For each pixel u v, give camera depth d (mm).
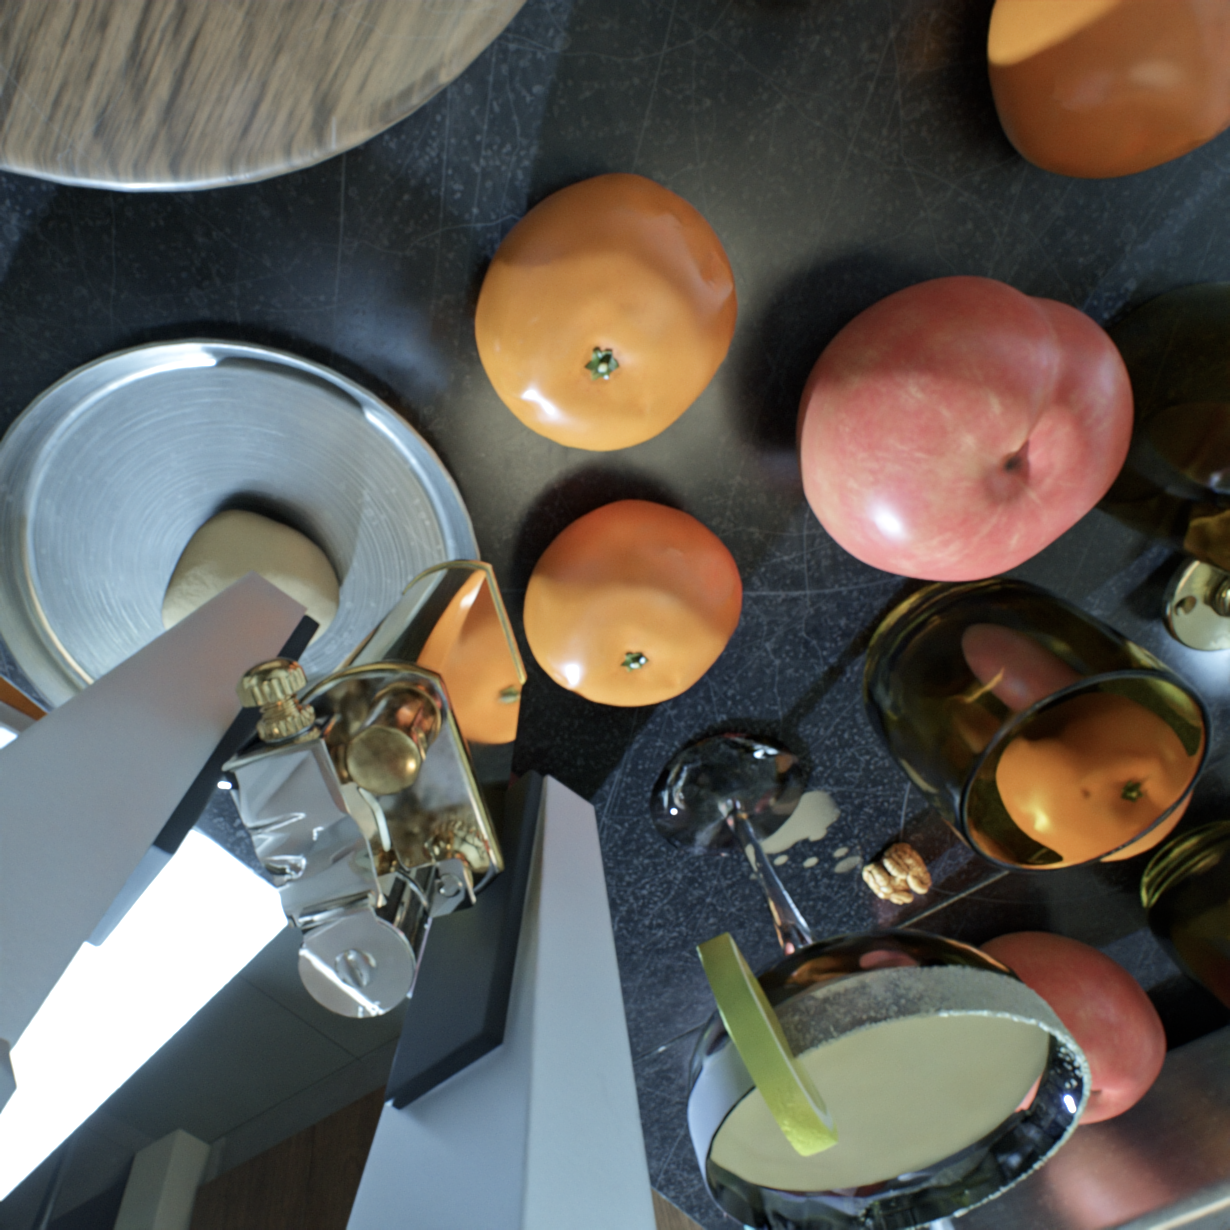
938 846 383
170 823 60
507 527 287
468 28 189
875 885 377
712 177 240
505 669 123
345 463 269
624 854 367
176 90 190
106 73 187
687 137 235
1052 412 209
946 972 212
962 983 210
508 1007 69
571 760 339
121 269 238
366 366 257
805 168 241
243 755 64
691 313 212
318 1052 1699
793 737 344
